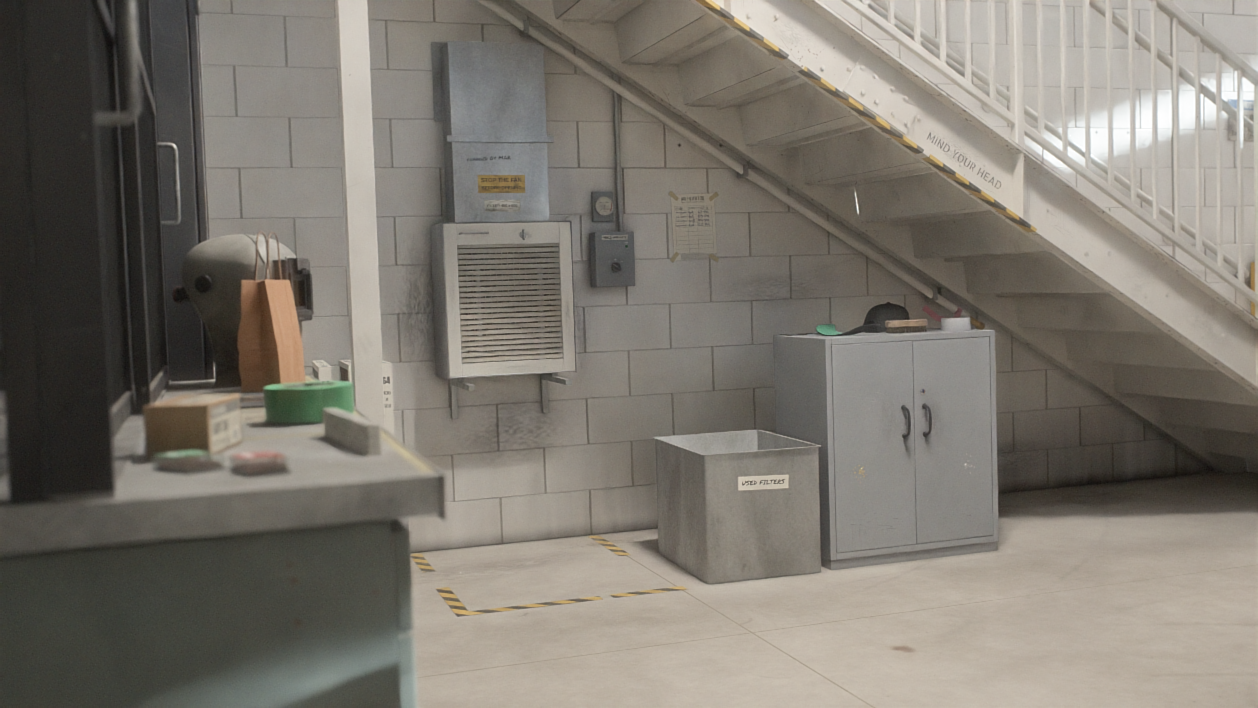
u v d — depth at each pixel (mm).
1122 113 6252
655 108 5353
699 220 5512
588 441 5384
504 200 5024
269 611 1167
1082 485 6245
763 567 4494
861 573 4533
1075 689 3197
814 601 4159
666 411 5496
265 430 1646
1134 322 5230
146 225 2178
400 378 5102
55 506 1085
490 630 3934
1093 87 6189
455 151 4952
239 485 1168
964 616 3916
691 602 4199
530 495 5304
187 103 2726
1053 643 3600
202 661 1149
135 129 1843
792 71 4393
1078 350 6004
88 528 1094
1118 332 5535
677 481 4710
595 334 5373
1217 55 4971
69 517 1088
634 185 5408
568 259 5030
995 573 4466
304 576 1176
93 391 1110
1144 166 6309
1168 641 3583
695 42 4848
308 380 2592
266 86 4888
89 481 1111
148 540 1111
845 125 4876
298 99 4930
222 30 4826
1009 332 6050
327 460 1325
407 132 5076
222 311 2456
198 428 1370
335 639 1188
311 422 1702
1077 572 4441
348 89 3818
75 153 1098
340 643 1190
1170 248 6384
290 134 4927
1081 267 4786
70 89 1095
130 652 1128
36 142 1087
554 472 5336
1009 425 6095
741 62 4771
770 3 4353
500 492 5259
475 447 5216
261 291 2323
